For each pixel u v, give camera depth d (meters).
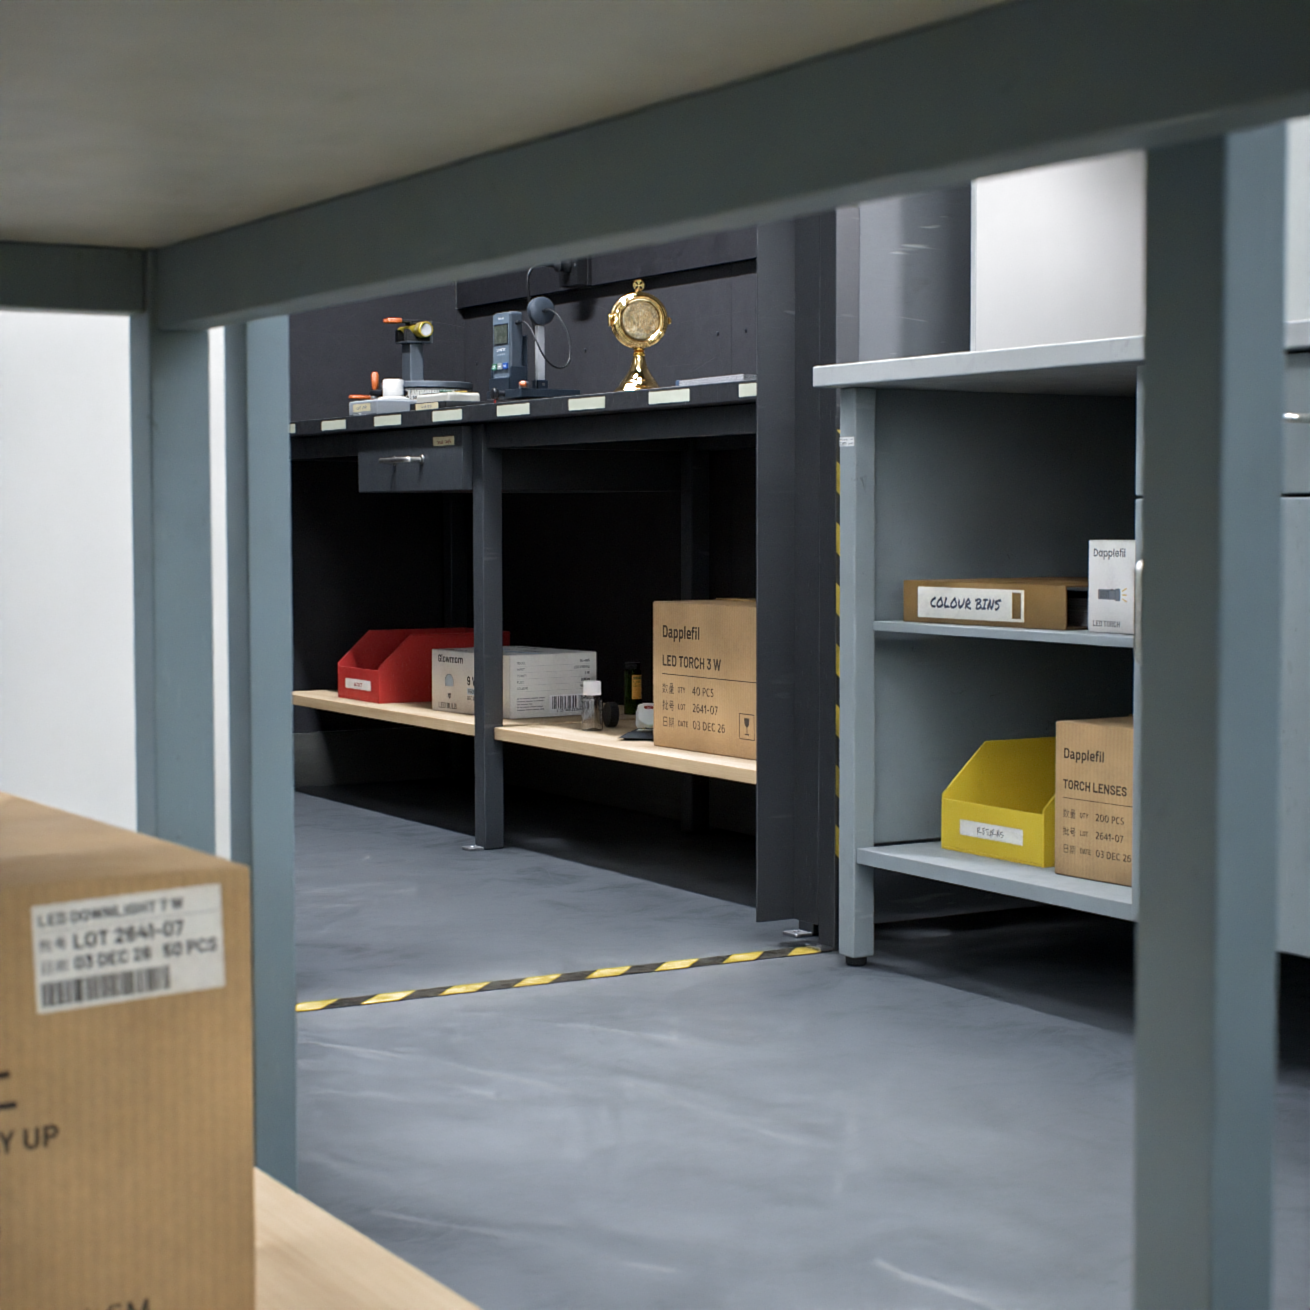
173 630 1.512
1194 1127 0.806
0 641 1.989
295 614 5.360
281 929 1.559
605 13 0.799
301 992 3.057
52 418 1.996
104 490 2.016
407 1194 2.145
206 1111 1.116
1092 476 3.417
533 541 5.277
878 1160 2.255
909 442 3.251
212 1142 1.118
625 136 0.994
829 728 3.336
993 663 3.344
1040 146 0.770
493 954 3.320
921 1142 2.319
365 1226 2.048
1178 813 0.808
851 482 3.186
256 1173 1.478
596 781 5.066
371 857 4.269
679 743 3.930
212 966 1.114
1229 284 0.783
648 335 3.921
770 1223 2.055
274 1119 1.563
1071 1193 2.144
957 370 2.936
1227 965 0.798
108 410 2.014
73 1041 1.080
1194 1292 0.809
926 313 3.378
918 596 3.169
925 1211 2.089
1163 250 0.805
